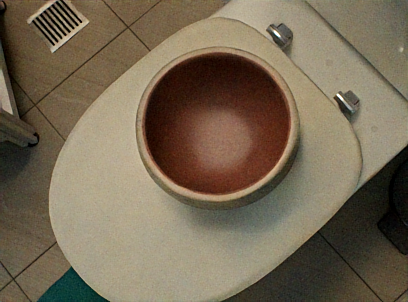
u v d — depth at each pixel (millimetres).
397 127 819
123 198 781
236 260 756
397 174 1178
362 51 814
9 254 1246
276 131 722
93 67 1315
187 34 825
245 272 753
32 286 1228
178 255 761
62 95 1307
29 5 1360
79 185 792
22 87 1320
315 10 864
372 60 808
